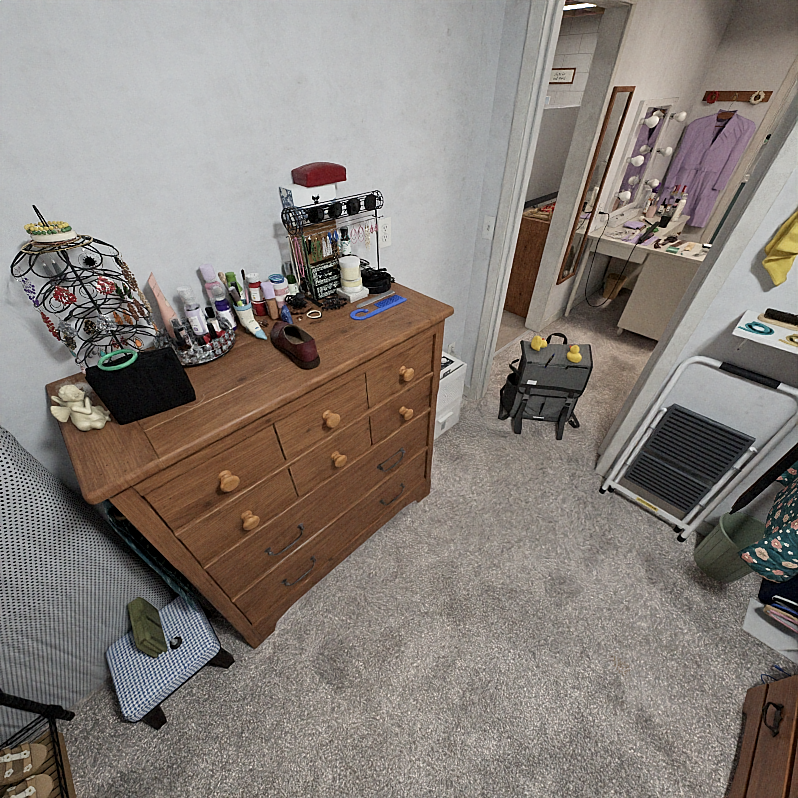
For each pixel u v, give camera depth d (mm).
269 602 1376
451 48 1314
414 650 1441
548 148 3529
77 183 817
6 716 1131
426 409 1512
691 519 1804
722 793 1147
